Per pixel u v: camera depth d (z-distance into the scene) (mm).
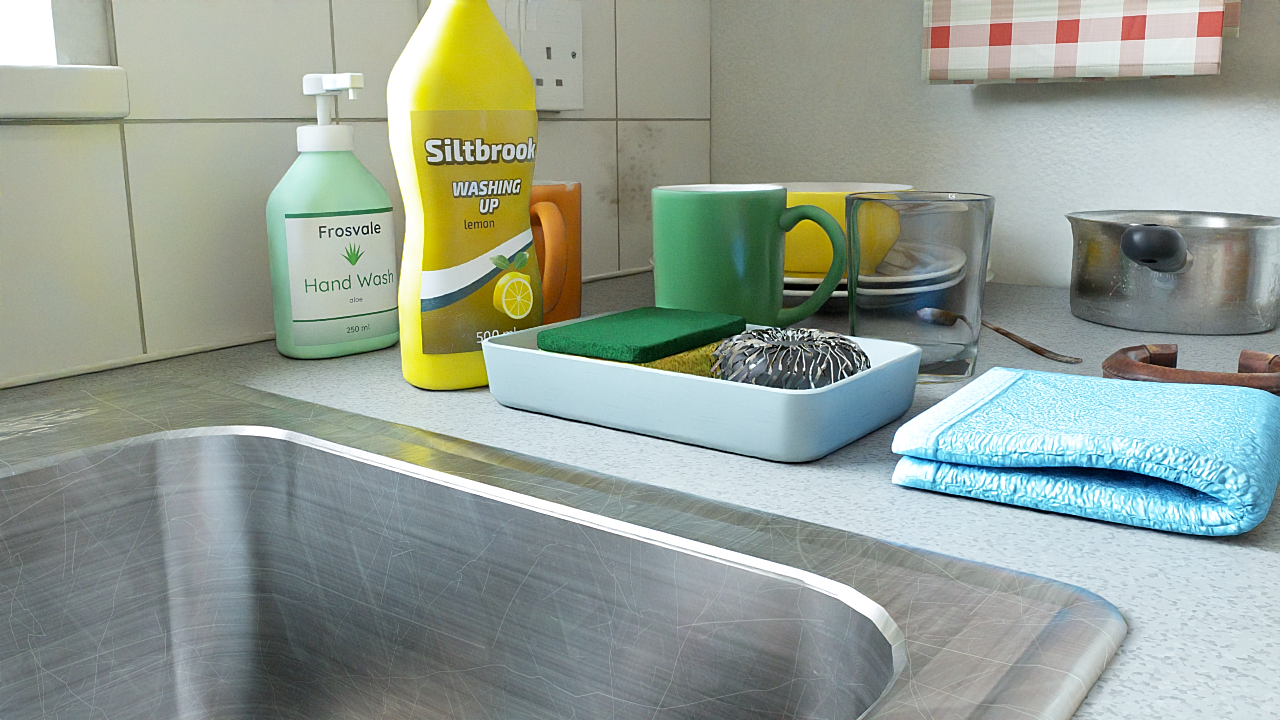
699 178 1057
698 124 1044
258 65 662
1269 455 355
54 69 551
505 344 527
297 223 606
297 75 685
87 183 587
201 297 651
